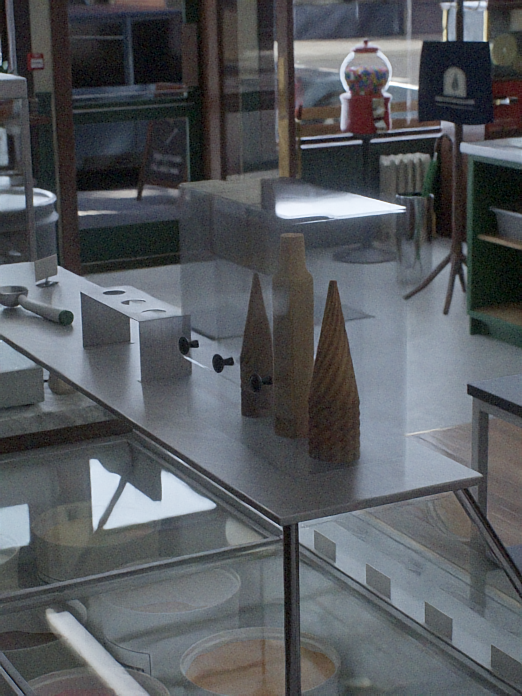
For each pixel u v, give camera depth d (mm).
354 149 9477
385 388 6567
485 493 4130
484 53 7569
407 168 9485
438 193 9855
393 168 9425
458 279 8605
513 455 5694
